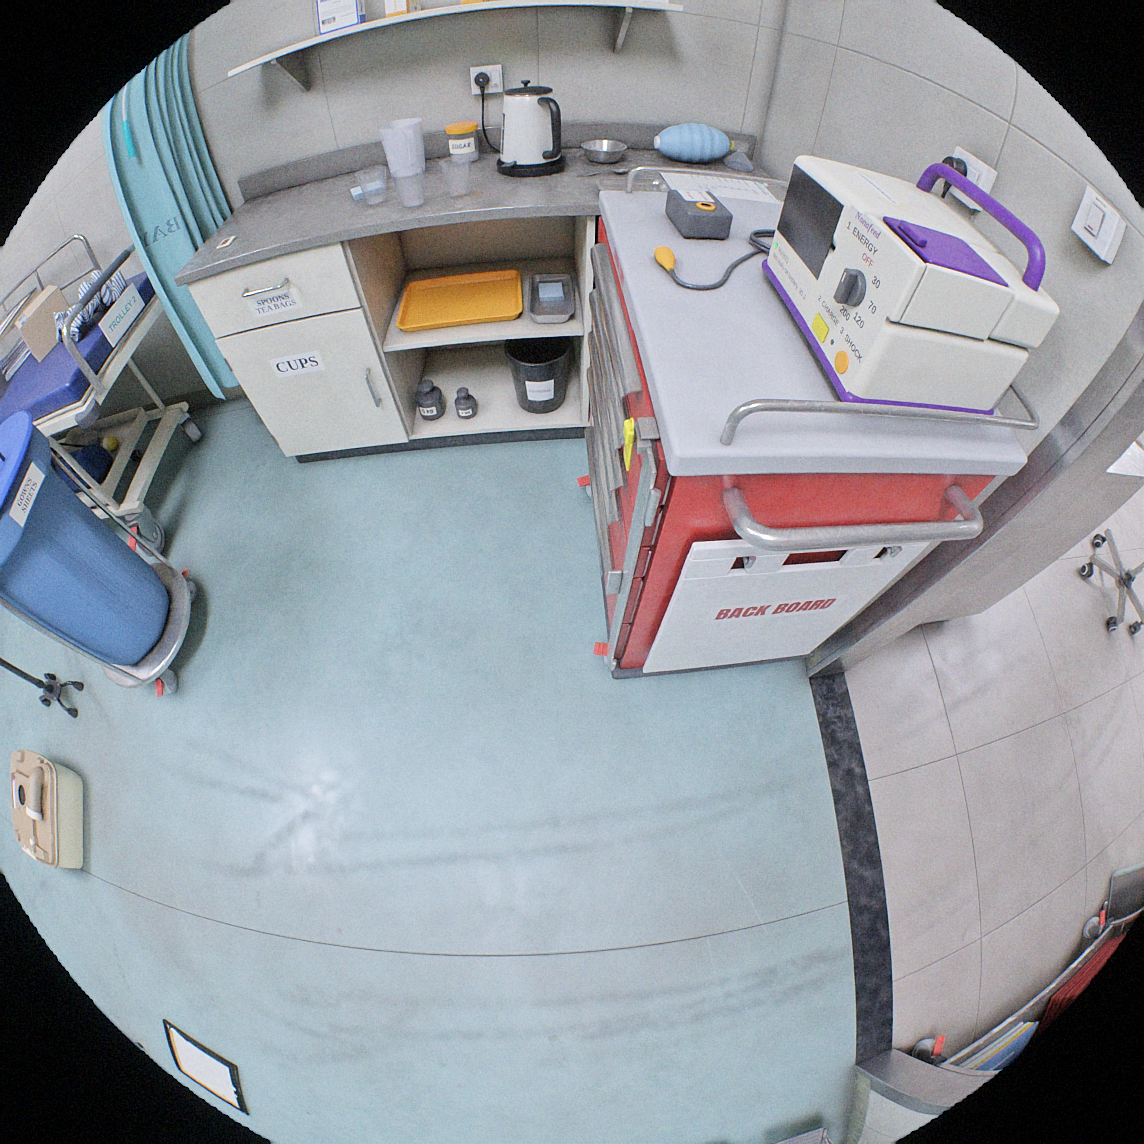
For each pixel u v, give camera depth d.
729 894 1.021
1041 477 0.511
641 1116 0.715
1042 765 1.120
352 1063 0.750
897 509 0.604
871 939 0.932
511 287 1.371
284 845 1.035
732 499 0.526
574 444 1.675
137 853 0.948
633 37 0.853
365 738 1.191
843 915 0.975
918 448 0.479
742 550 0.625
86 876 0.856
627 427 0.516
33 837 0.716
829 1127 0.614
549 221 1.356
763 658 1.065
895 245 0.345
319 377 1.256
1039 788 1.084
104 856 0.913
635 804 1.135
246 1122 0.457
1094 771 1.079
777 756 1.190
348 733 1.195
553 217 1.345
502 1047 0.821
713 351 0.537
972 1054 0.544
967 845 1.031
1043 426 0.496
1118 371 0.342
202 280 0.903
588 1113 0.723
